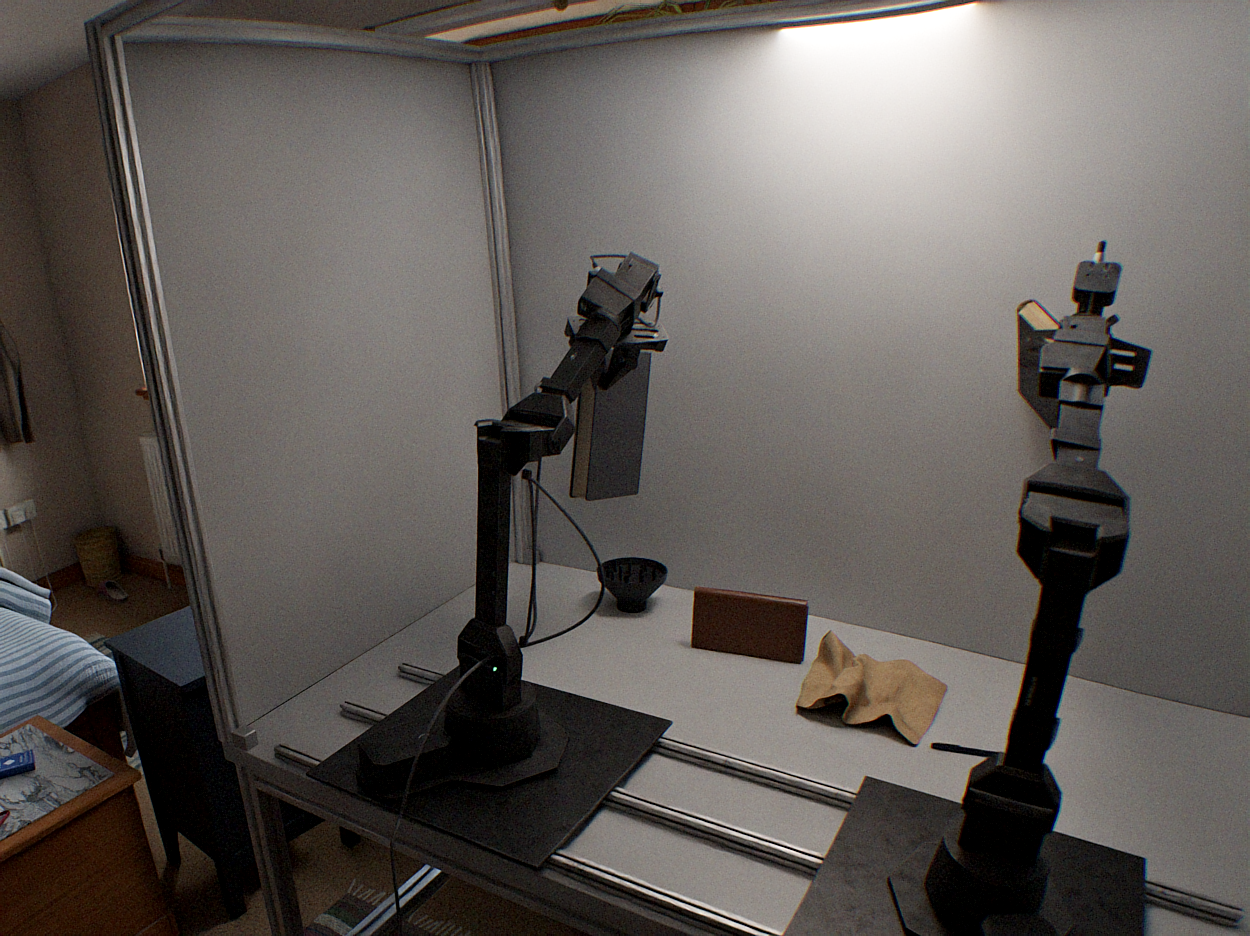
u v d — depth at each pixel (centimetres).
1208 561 103.3
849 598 149.6
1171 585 108.0
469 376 171.2
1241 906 76.1
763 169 127.5
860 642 144.8
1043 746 72.0
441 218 154.8
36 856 185.1
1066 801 99.4
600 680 145.9
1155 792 96.7
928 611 139.7
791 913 93.8
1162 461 103.0
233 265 124.6
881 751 116.9
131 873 205.1
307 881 231.5
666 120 134.4
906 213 115.1
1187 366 96.6
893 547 140.0
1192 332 94.9
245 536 138.8
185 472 124.7
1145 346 99.1
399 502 164.1
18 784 197.3
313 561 151.1
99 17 95.4
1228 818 89.8
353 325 145.1
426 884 191.3
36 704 233.8
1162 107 88.8
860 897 90.2
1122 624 115.4
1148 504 106.5
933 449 128.4
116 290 379.1
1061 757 107.3
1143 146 91.0
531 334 172.3
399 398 157.6
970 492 126.6
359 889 226.0
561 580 184.2
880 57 106.4
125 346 391.4
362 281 144.2
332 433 147.4
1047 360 75.4
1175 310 95.2
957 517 129.8
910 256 117.7
